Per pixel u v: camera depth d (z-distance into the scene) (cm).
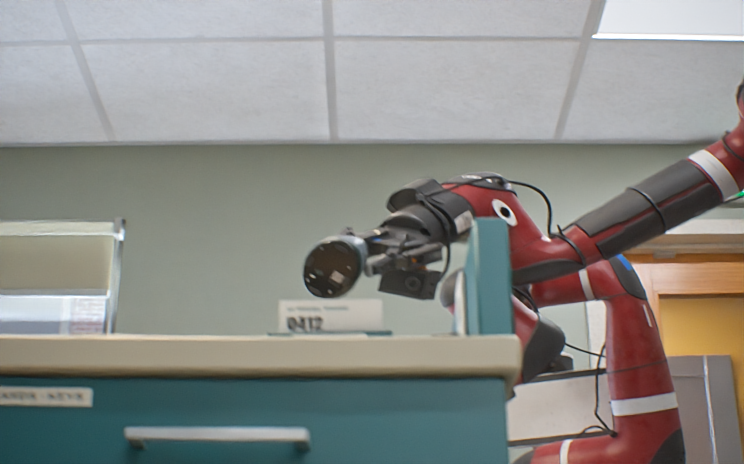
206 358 106.6
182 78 337.9
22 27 311.9
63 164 370.9
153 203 364.1
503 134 369.8
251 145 374.2
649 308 217.4
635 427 211.3
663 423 210.8
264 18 310.3
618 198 175.4
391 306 347.6
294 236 358.7
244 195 365.5
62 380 107.0
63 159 371.8
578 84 341.9
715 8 312.1
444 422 105.2
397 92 346.1
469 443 104.2
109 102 349.8
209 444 104.1
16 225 358.3
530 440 231.8
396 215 162.6
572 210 363.1
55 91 343.3
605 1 303.0
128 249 356.4
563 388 234.2
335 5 305.2
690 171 173.1
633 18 314.7
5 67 330.4
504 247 115.9
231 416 105.4
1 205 363.7
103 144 373.5
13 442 104.0
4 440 104.1
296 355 106.7
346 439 104.4
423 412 105.7
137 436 100.8
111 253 358.1
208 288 350.2
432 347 107.1
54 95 345.4
